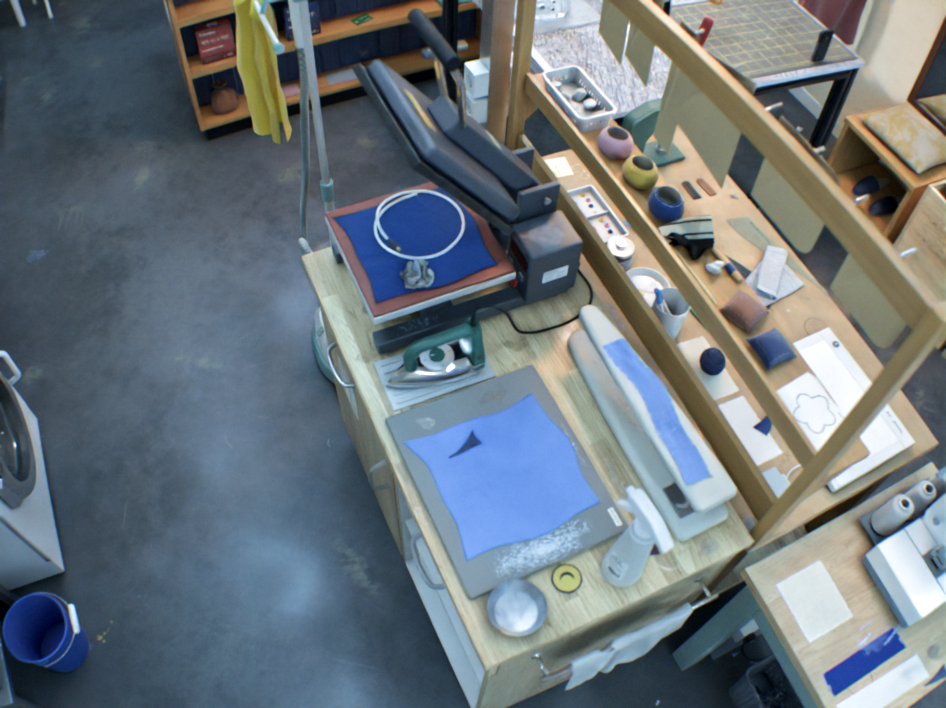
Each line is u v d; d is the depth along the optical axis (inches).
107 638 87.29
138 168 130.53
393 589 92.19
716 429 63.76
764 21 101.50
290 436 102.99
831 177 43.81
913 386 108.93
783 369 57.95
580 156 70.44
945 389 108.74
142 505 96.97
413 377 66.47
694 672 86.86
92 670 85.01
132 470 99.59
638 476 63.09
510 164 63.22
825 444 49.40
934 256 107.43
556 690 85.86
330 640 88.58
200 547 94.24
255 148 133.05
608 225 81.12
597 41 96.44
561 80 75.21
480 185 57.62
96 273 117.59
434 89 142.34
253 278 117.22
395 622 89.99
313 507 97.66
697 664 87.38
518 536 59.99
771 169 48.84
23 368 107.78
